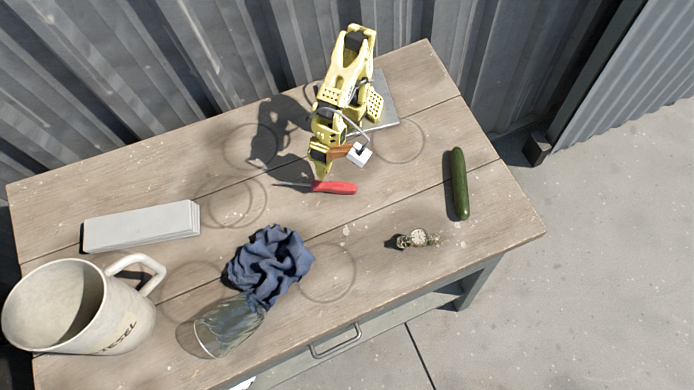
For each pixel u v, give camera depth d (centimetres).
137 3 92.3
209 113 123.6
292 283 92.4
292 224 100.3
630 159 200.5
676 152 201.3
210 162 106.8
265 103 112.8
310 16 110.5
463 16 133.4
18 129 102.8
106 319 77.4
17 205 103.6
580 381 167.5
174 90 112.8
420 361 170.8
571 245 186.4
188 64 107.3
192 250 98.6
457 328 174.7
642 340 172.6
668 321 175.0
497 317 176.1
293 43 111.0
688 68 179.7
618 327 174.3
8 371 117.8
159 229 97.3
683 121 206.9
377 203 101.8
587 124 187.3
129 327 84.4
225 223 100.8
